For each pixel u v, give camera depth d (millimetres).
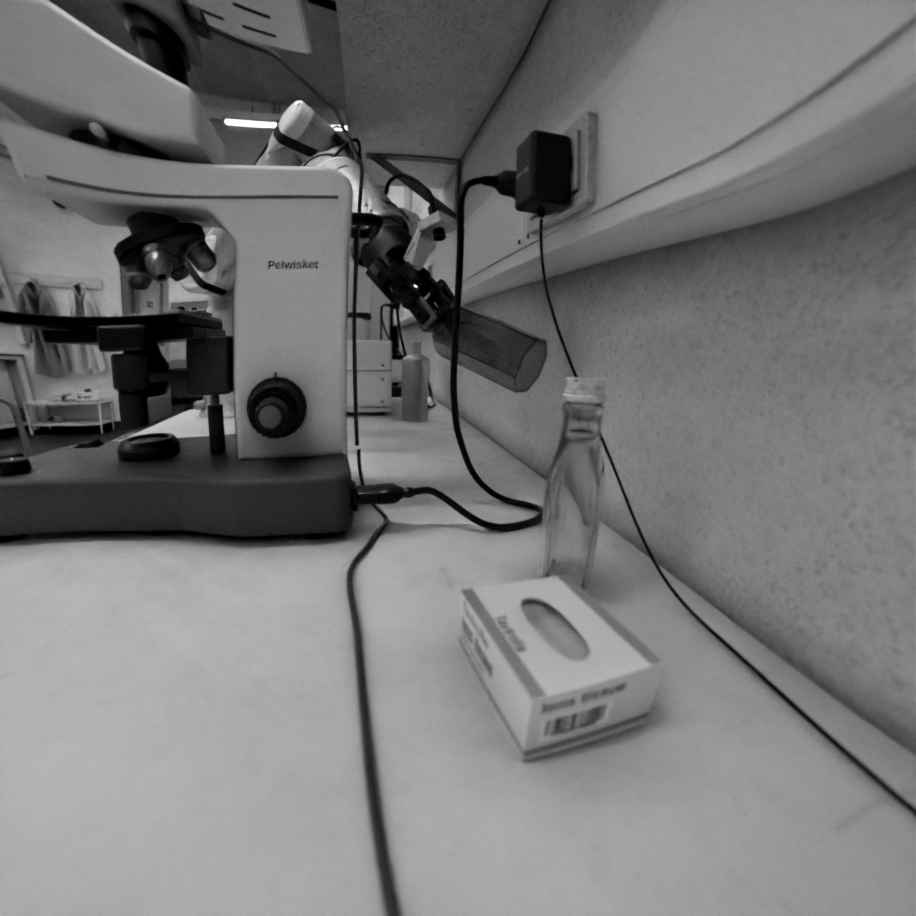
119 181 333
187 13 348
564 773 174
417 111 818
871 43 142
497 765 179
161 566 327
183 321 352
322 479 386
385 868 127
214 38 3438
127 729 175
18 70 303
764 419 270
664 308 369
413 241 555
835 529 217
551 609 251
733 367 295
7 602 261
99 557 327
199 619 266
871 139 156
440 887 126
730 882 132
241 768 163
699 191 218
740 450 293
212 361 406
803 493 239
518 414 745
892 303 187
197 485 363
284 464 418
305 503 385
